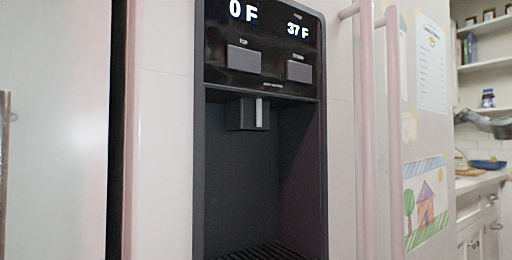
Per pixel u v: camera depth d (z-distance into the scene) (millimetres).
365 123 398
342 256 432
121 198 319
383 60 536
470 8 2235
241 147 446
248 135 456
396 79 447
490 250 1537
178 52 278
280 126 494
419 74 635
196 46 288
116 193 368
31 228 251
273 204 484
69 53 274
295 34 381
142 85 256
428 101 661
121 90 347
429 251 634
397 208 438
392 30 452
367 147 395
